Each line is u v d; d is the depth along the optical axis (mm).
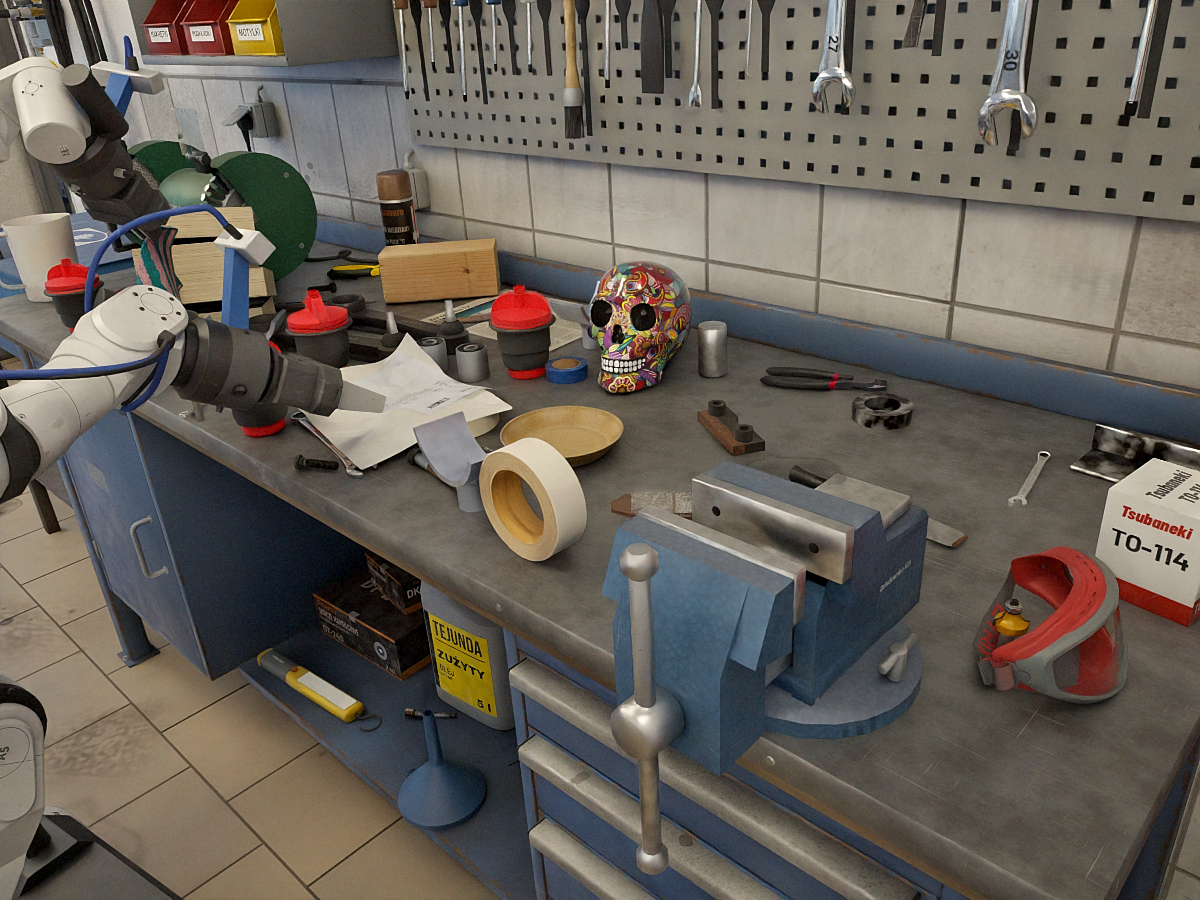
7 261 2170
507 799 1498
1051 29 1015
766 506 636
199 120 2466
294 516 1861
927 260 1227
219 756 1938
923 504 968
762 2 1233
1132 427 1088
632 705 590
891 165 1193
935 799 624
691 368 1344
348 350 1389
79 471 1943
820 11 1207
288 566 1882
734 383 1285
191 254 1522
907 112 1154
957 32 1081
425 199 1901
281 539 1853
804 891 787
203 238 1542
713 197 1425
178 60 1904
